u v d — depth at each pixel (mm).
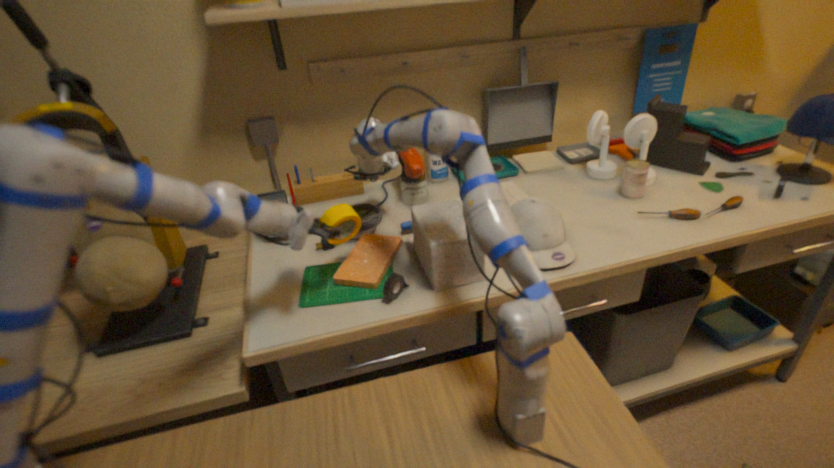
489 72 1711
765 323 1967
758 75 2084
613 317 1563
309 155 1671
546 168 1755
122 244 1133
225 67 1454
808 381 2007
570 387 1063
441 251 1145
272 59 1481
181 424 1145
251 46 1446
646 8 1766
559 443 949
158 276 1180
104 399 1093
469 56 1574
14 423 643
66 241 609
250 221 940
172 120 1485
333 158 1702
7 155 542
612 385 1755
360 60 1541
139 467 950
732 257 1492
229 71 1463
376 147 1153
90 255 1101
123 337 1231
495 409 970
